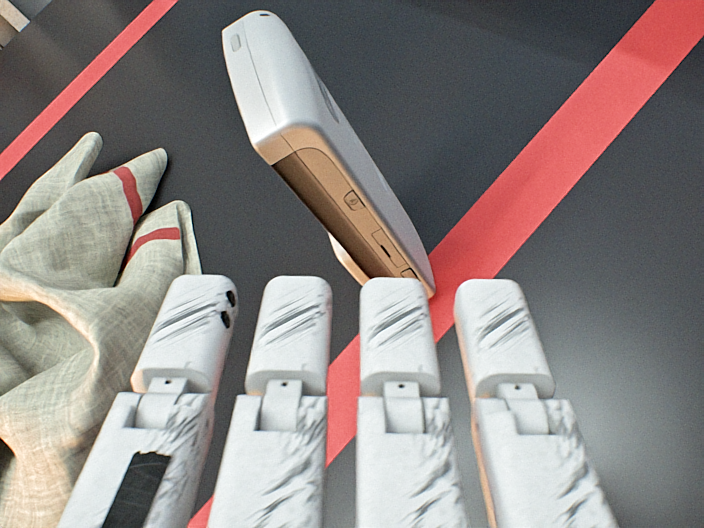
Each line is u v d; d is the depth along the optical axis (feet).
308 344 0.349
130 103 1.404
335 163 0.570
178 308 0.375
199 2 1.500
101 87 1.501
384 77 1.082
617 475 0.635
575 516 0.255
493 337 0.356
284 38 0.583
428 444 0.288
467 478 0.697
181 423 0.298
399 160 0.973
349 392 0.812
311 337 0.355
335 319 0.878
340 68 1.146
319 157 0.558
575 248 0.777
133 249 1.099
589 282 0.748
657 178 0.775
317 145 0.546
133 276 0.979
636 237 0.750
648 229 0.748
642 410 0.654
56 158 1.427
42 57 1.738
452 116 0.971
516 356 0.343
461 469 0.705
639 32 0.896
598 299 0.733
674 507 0.600
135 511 0.253
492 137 0.918
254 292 0.967
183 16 1.499
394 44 1.114
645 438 0.640
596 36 0.927
